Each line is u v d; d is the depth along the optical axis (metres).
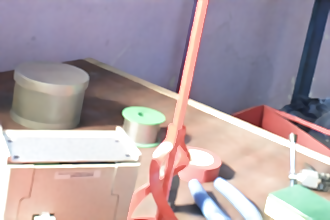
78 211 0.572
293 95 1.887
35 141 0.582
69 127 0.903
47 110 0.879
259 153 0.956
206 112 1.074
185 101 0.642
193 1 1.480
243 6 1.670
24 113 0.883
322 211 0.768
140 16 1.337
